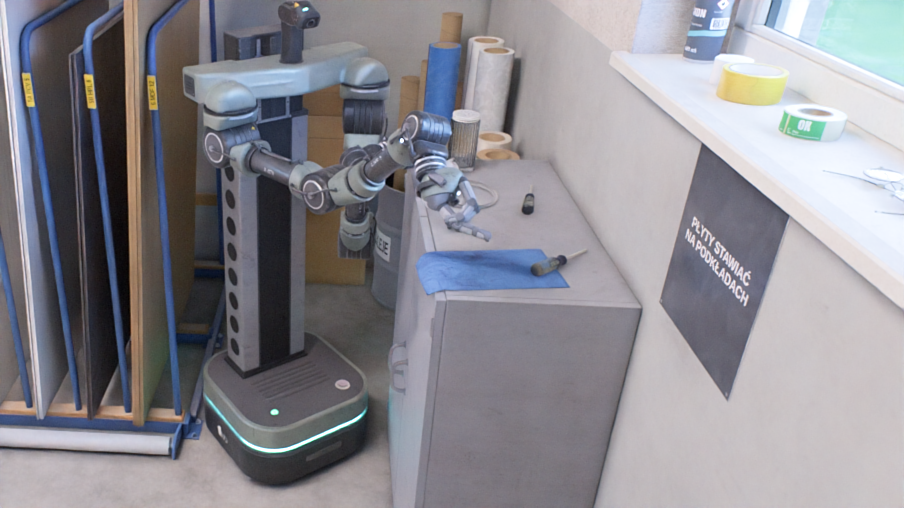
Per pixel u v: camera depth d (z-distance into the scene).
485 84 2.608
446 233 1.837
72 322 2.961
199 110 3.536
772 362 1.096
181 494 2.503
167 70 2.498
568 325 1.575
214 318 3.360
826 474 0.975
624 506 1.611
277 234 2.461
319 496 2.491
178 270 3.107
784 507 1.060
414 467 1.862
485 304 1.570
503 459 1.749
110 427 2.765
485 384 1.660
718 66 1.435
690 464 1.329
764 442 1.111
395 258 3.361
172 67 2.576
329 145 3.482
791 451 1.047
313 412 2.464
